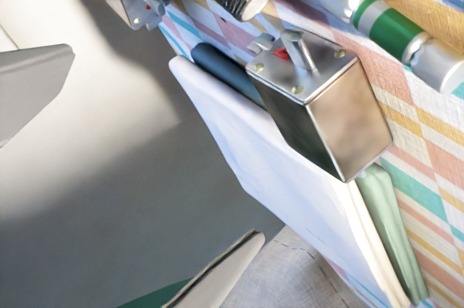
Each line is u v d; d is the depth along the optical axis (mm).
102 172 1103
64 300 1190
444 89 218
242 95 406
